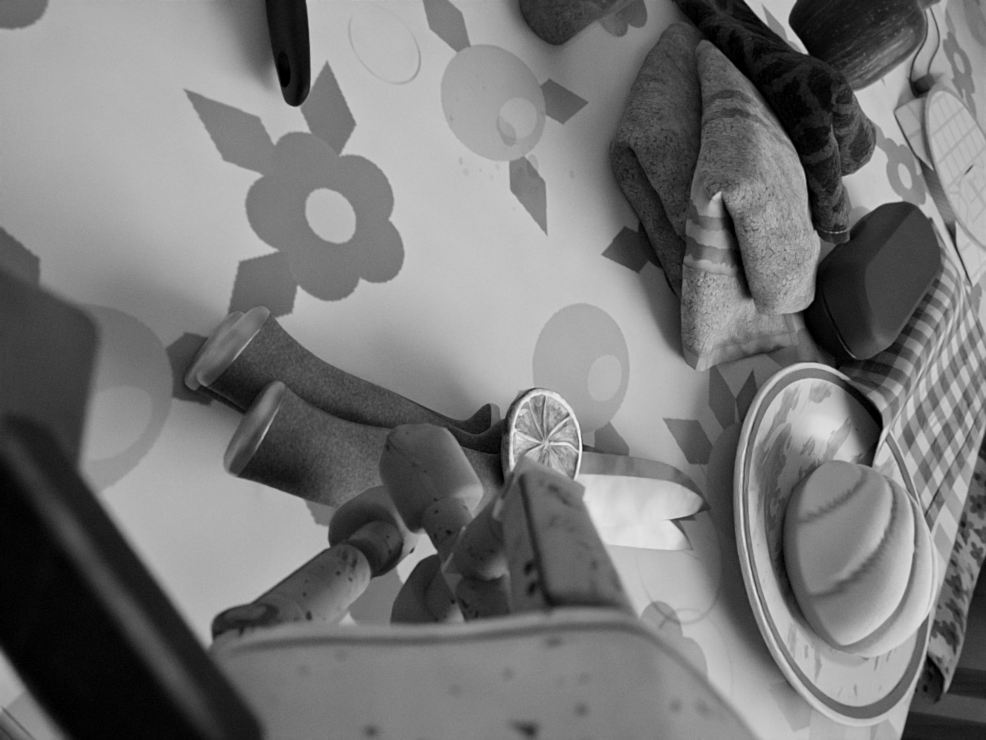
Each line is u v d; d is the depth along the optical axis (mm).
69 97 276
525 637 83
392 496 229
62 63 277
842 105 461
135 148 286
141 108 291
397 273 344
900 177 690
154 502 263
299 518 292
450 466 225
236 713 71
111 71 287
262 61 327
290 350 275
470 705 75
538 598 105
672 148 429
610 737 71
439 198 368
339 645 84
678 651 87
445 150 377
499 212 389
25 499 65
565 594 102
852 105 464
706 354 439
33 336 70
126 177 282
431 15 391
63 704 67
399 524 241
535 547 122
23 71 269
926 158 717
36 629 66
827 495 443
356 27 361
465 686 77
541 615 88
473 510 313
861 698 452
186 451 273
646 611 388
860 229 565
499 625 87
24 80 268
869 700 455
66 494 67
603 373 407
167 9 306
